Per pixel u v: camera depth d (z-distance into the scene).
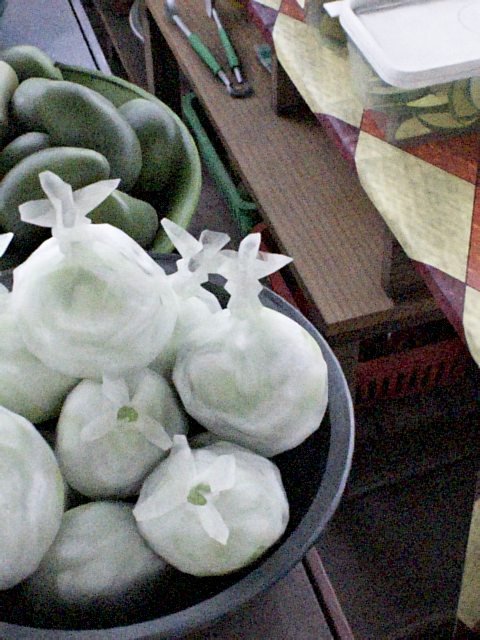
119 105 1.228
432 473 1.466
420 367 1.439
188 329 0.844
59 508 0.759
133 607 0.797
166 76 1.774
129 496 0.926
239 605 0.719
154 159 1.116
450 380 1.486
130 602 0.777
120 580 0.769
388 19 1.184
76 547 0.773
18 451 0.738
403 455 1.487
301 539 0.753
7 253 1.032
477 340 1.001
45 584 0.780
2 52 1.211
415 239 1.088
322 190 1.363
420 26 1.174
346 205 1.343
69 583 0.764
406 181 1.146
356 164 1.174
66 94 1.060
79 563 0.774
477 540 1.147
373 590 1.353
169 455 0.845
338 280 1.259
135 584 0.775
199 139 1.716
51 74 1.205
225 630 0.847
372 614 1.331
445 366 1.456
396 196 1.131
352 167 1.182
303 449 0.861
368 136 1.197
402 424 1.457
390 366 1.400
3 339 0.820
